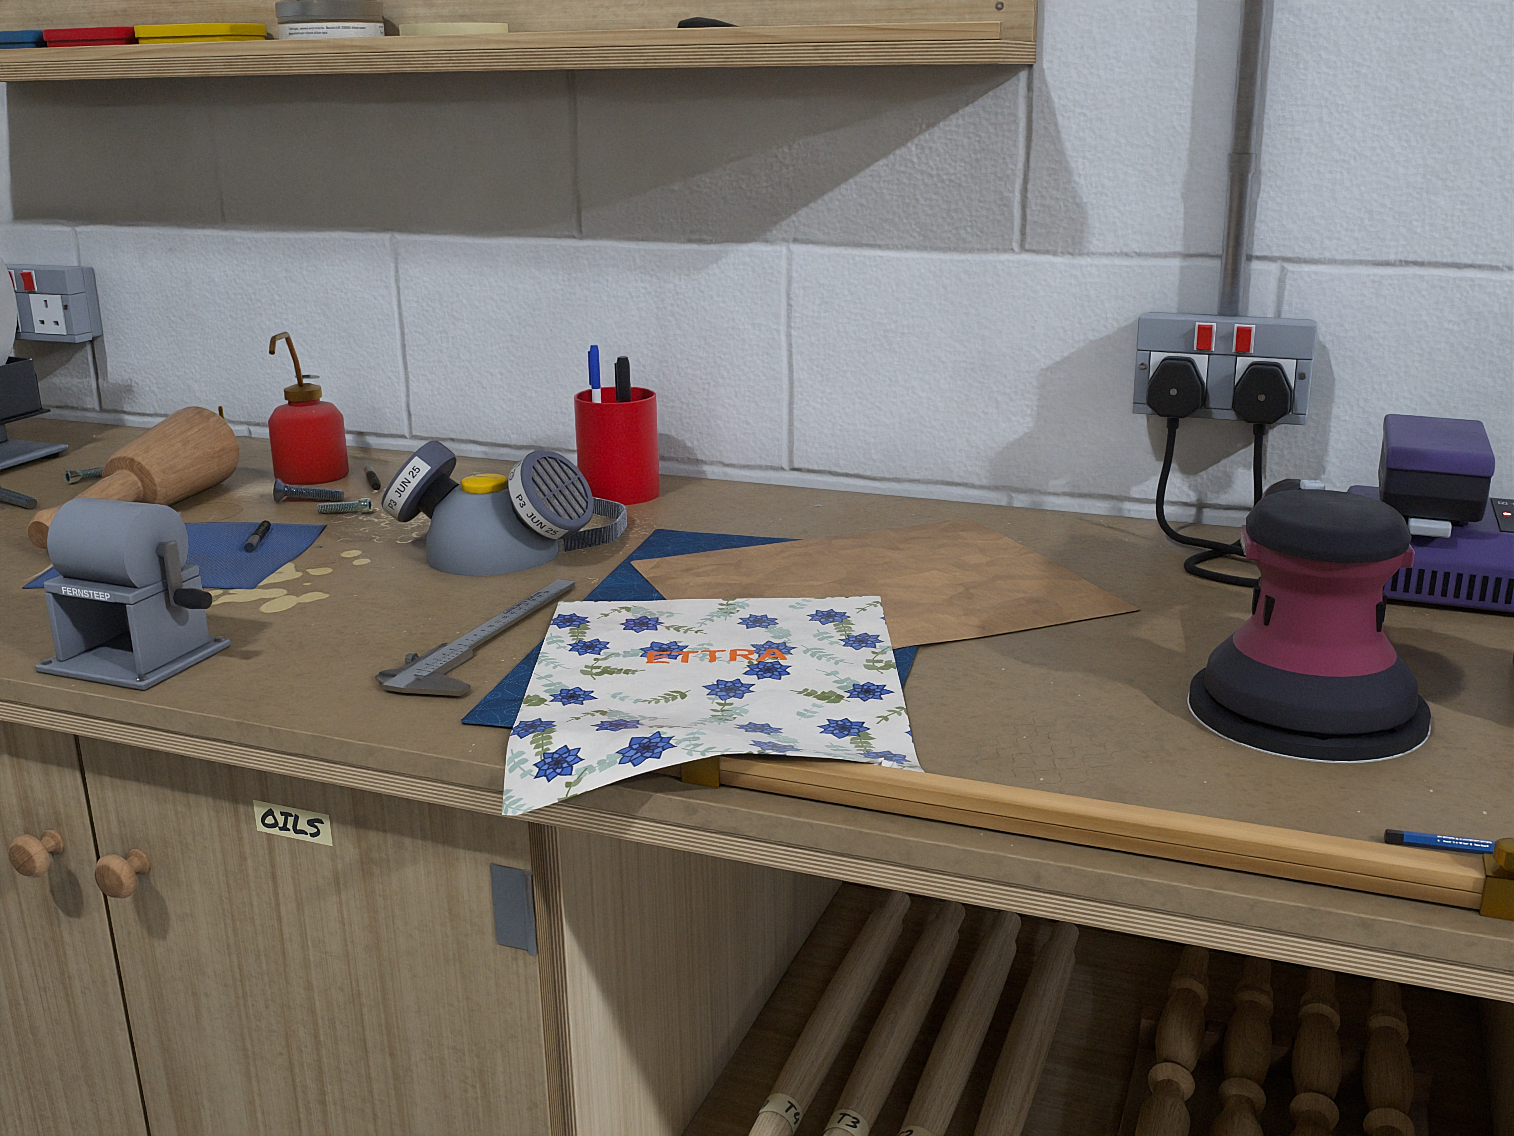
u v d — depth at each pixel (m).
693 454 1.515
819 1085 1.212
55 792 1.092
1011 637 1.080
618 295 1.491
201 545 1.312
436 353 1.591
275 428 1.493
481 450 1.607
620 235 1.471
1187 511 1.348
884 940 1.387
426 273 1.565
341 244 1.593
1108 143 1.277
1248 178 1.227
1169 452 1.275
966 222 1.342
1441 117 1.178
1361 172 1.211
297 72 1.378
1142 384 1.283
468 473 1.542
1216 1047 1.276
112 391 1.775
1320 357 1.267
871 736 0.914
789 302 1.427
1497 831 0.797
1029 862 0.779
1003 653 1.051
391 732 0.937
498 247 1.524
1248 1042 1.222
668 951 1.149
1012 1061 1.208
